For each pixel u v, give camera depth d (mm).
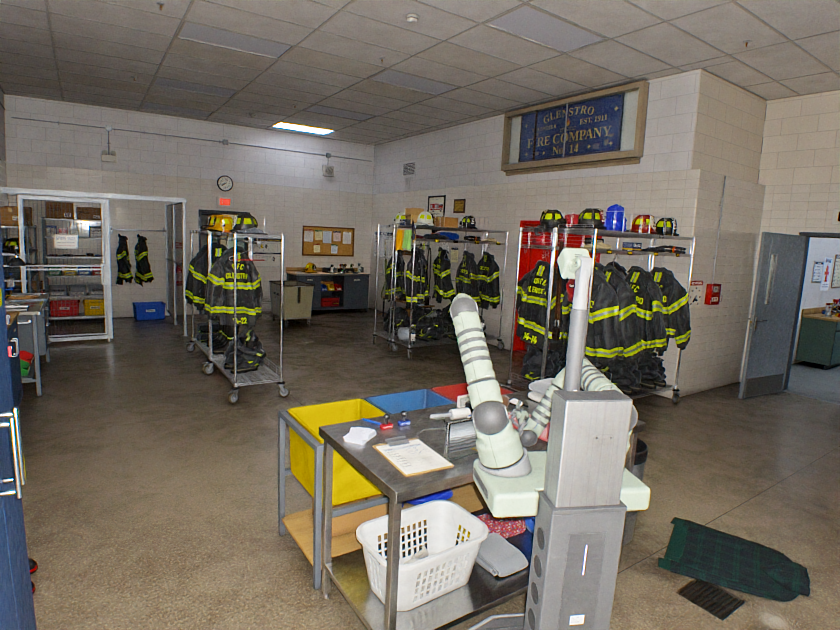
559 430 1477
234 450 4177
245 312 6146
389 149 11630
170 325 9222
